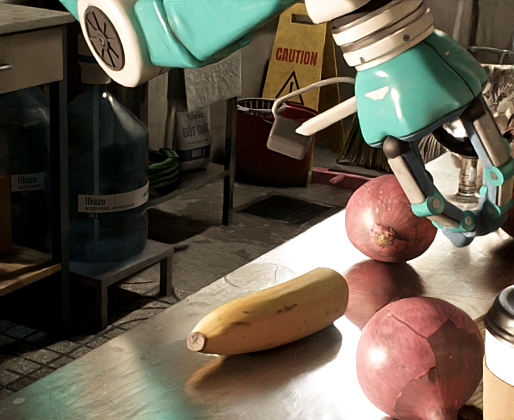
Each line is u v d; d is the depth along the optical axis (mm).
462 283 831
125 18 850
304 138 688
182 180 3331
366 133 673
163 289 2952
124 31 853
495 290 821
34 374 2484
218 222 3550
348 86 4372
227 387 653
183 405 630
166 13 808
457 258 883
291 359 693
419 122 641
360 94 668
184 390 647
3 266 2570
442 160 1167
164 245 2925
